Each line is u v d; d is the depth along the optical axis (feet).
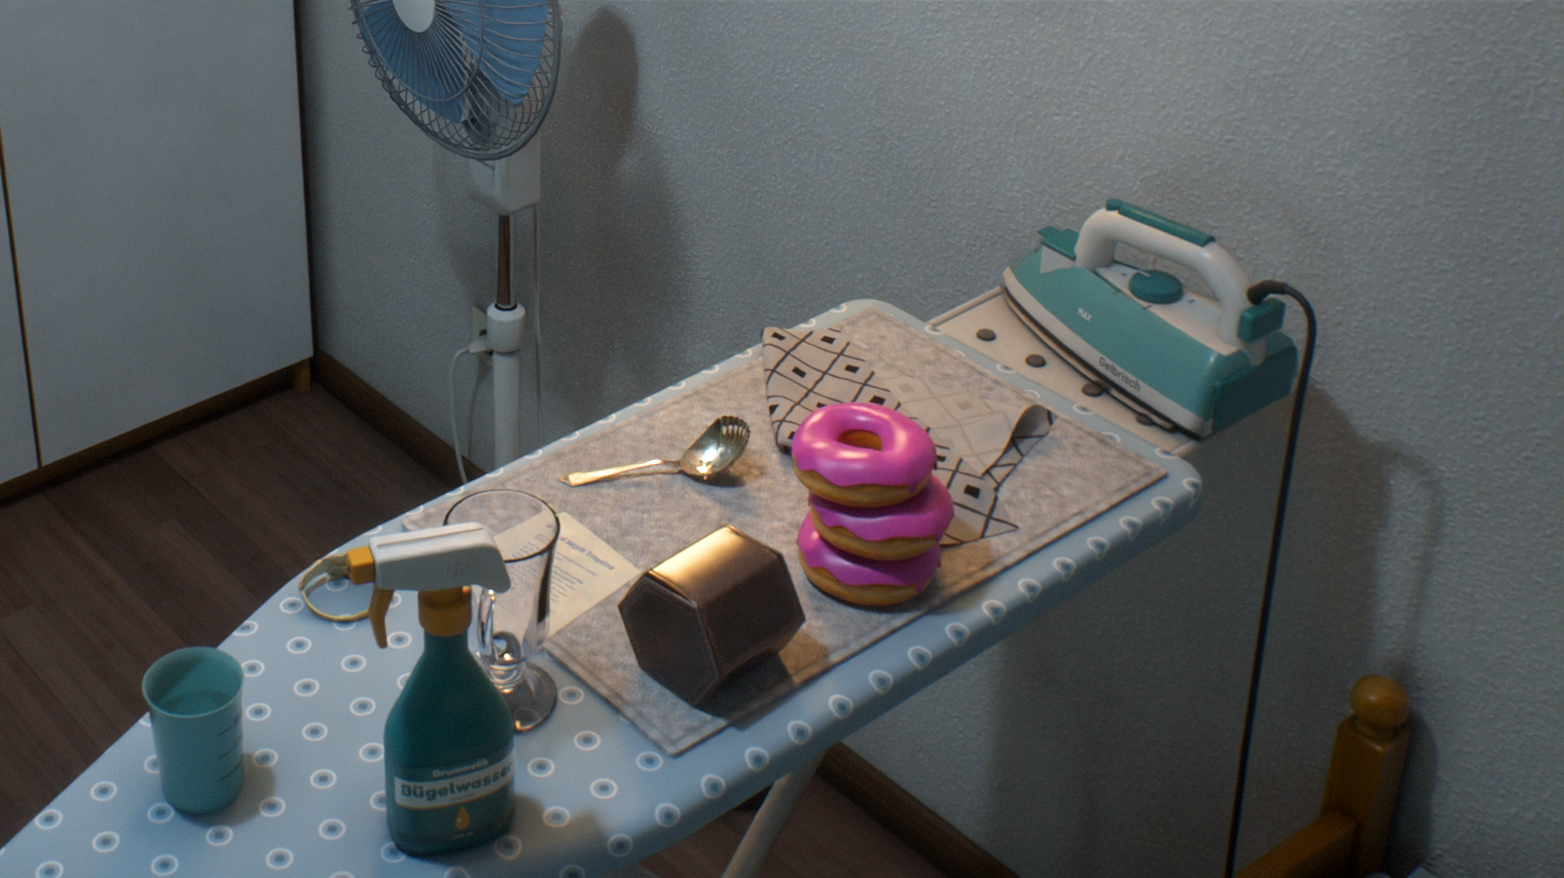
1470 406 5.569
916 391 5.658
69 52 9.339
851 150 7.269
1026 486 5.259
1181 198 6.163
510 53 6.854
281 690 4.664
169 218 9.992
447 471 10.170
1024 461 5.357
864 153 7.220
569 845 4.226
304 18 10.204
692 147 7.991
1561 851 5.710
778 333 5.876
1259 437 6.166
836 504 4.806
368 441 10.568
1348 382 5.862
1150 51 6.111
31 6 9.141
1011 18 6.512
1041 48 6.445
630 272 8.546
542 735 4.510
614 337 8.766
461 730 4.092
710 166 7.932
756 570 4.557
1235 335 5.481
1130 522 5.136
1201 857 6.817
